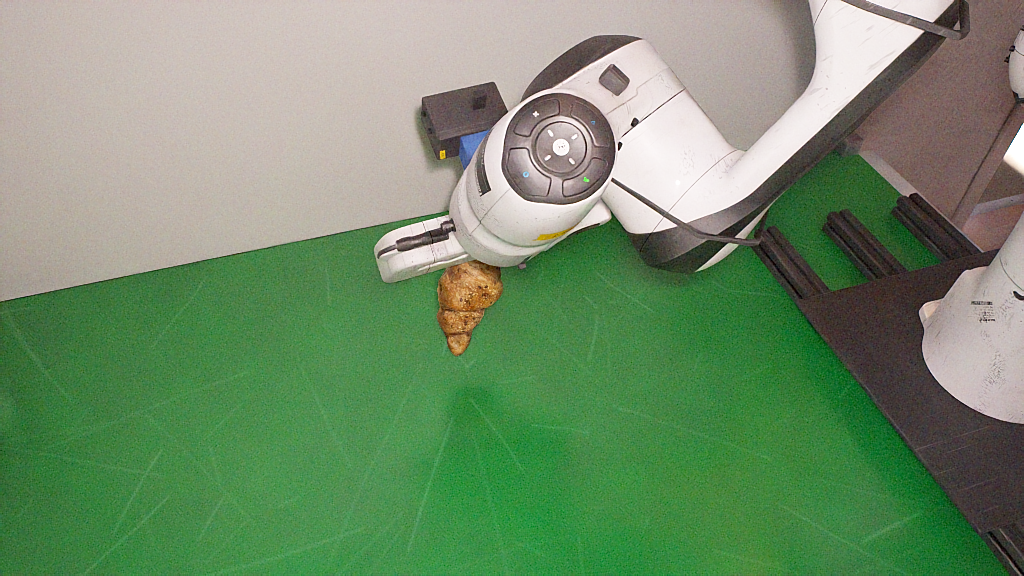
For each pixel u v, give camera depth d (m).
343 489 0.730
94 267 0.901
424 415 0.790
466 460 0.754
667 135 0.509
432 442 0.767
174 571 0.672
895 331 0.831
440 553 0.687
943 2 0.382
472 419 0.787
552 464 0.752
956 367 0.763
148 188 0.852
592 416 0.792
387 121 0.891
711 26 0.945
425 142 0.929
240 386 0.813
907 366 0.797
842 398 0.812
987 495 0.694
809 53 1.029
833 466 0.754
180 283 0.918
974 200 1.992
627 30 0.910
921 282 0.884
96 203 0.844
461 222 0.573
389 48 0.828
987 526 0.673
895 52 0.395
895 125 1.709
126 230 0.880
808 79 1.062
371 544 0.692
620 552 0.689
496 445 0.766
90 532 0.696
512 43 0.872
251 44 0.776
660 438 0.774
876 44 0.393
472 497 0.726
